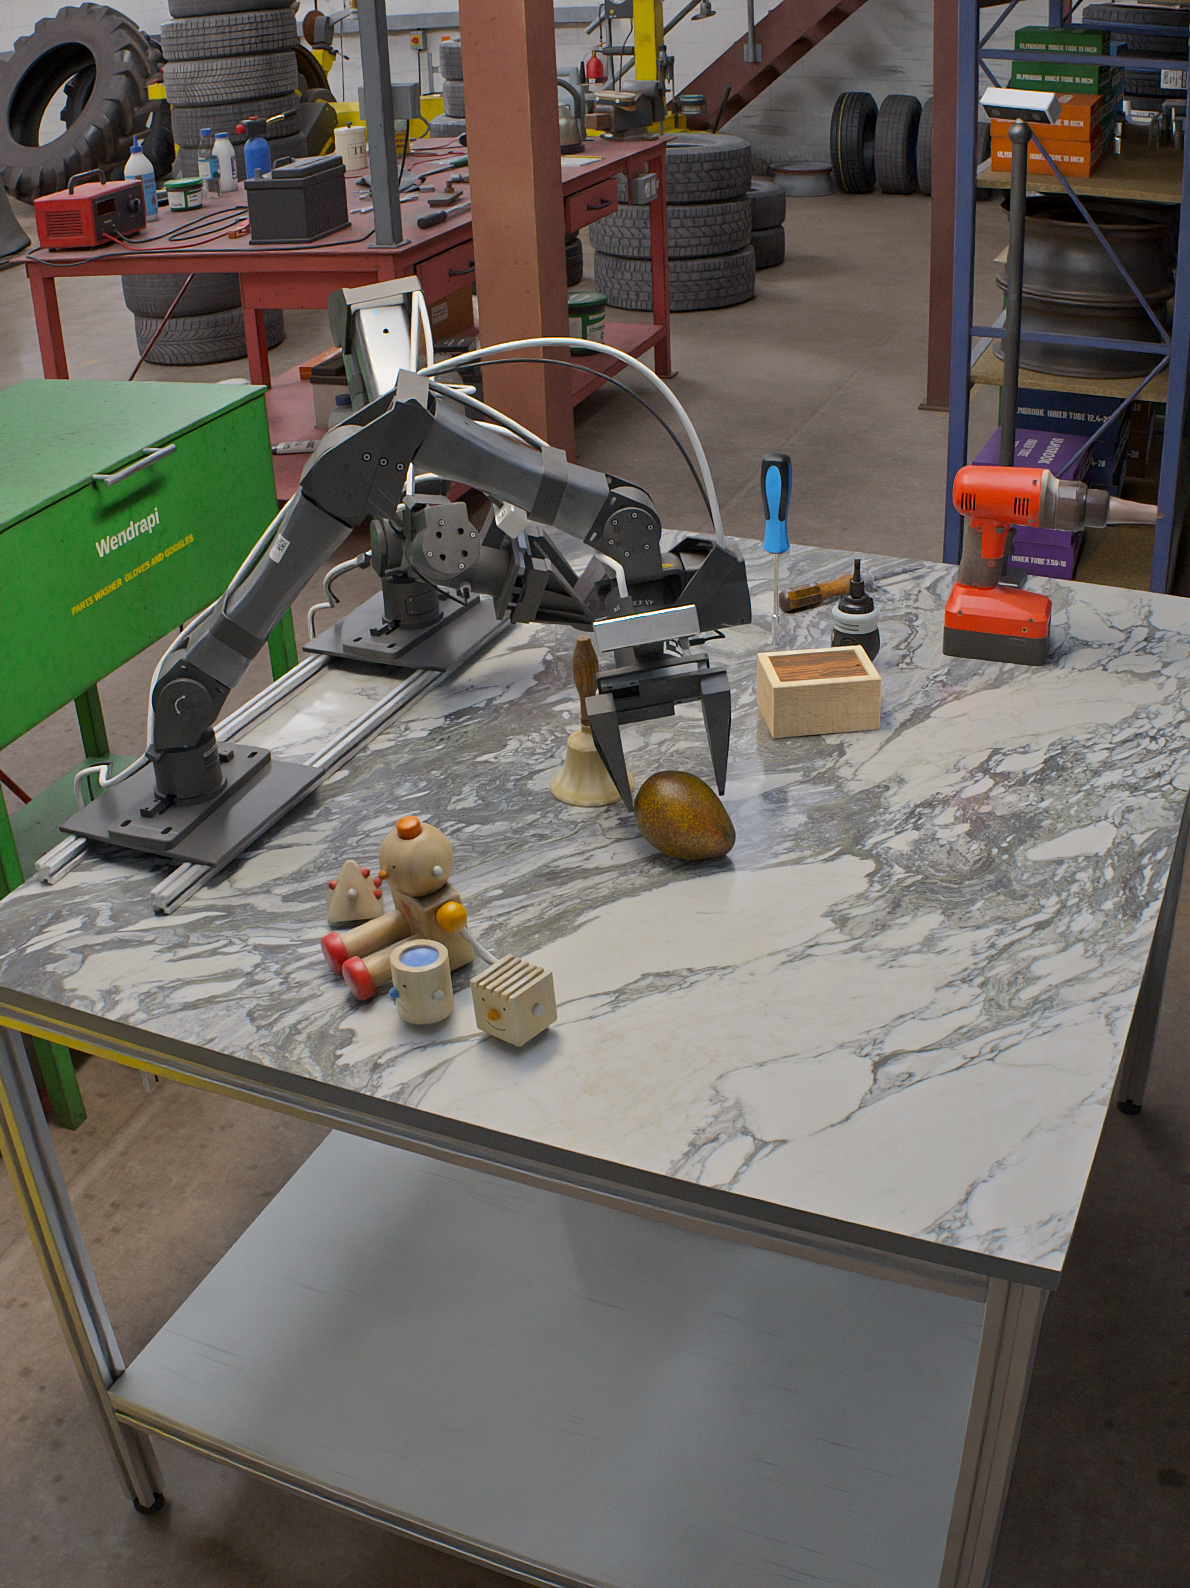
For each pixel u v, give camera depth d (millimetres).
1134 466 4429
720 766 1462
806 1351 1682
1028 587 2020
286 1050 1264
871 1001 1291
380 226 3749
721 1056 1239
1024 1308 1066
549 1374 1669
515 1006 1226
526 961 1265
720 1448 1575
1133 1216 2142
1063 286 3444
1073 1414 1855
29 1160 1489
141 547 2328
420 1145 1233
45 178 10801
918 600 1992
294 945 1391
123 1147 2349
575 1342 1708
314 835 1552
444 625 1905
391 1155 1981
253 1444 1592
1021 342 3585
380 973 1309
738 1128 1166
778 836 1517
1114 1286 2032
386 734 1730
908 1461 1546
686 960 1351
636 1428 1602
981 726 1694
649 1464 1561
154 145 11401
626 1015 1289
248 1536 1749
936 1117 1166
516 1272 1802
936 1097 1185
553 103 2195
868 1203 1092
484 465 1408
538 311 2275
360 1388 1658
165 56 6826
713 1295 1760
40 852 2741
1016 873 1445
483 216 2233
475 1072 1234
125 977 1357
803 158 10310
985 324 6583
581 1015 1291
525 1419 1617
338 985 1338
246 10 6653
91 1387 1666
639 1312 1743
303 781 1591
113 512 2252
